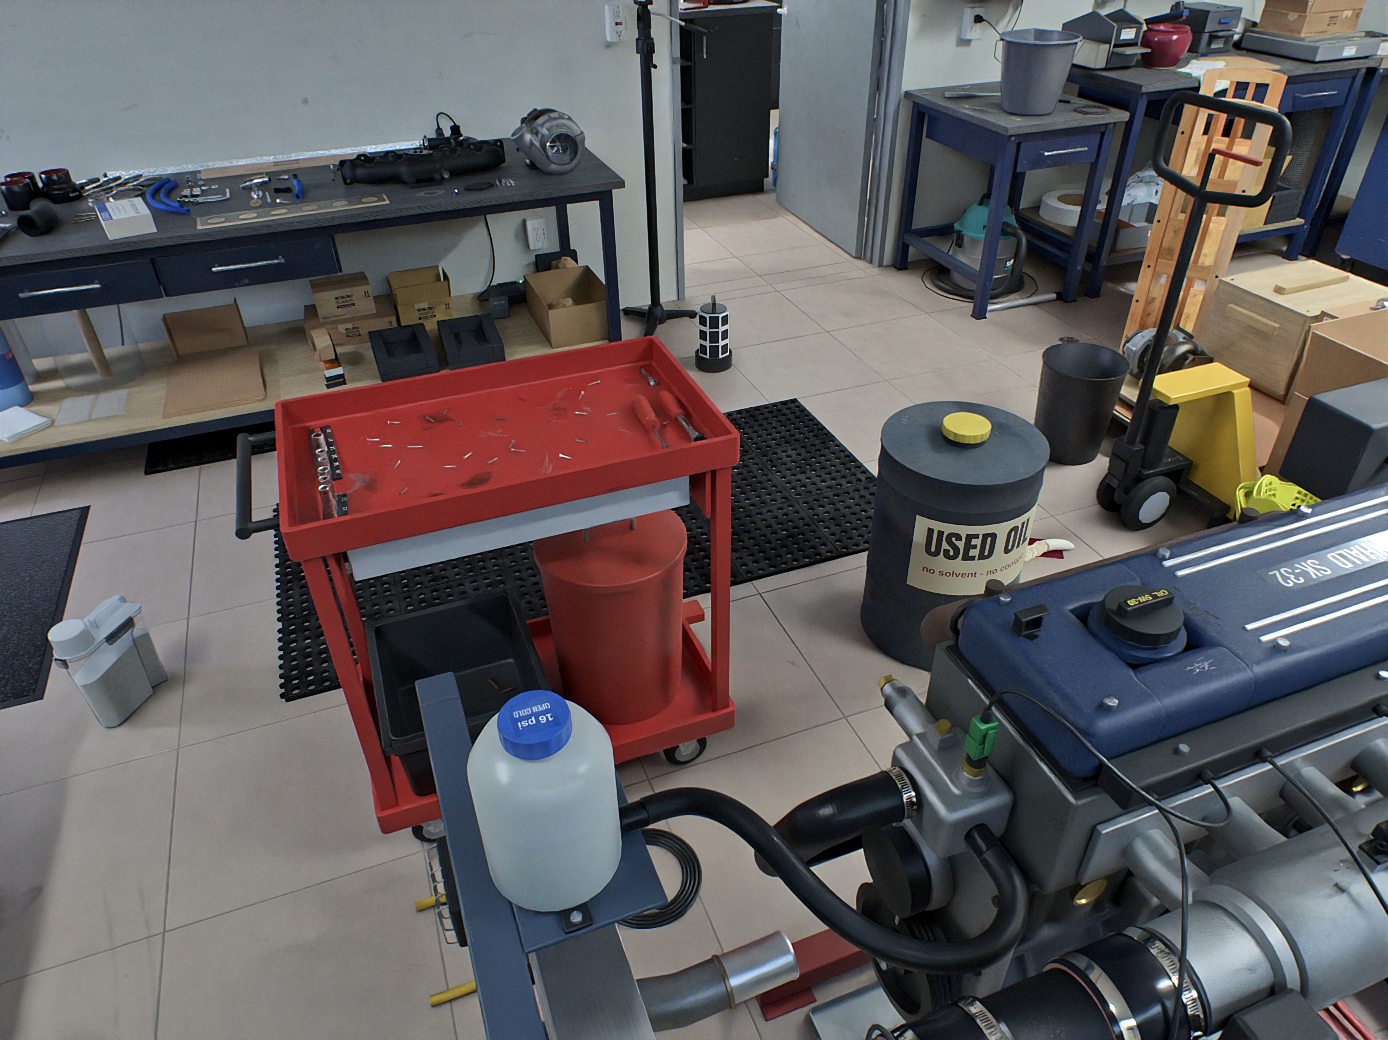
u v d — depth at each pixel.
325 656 2.418
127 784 2.109
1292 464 1.340
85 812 2.048
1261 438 3.003
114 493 3.078
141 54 3.132
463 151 3.160
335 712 2.277
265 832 2.000
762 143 5.449
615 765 2.132
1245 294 3.200
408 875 1.910
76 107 3.145
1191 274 3.457
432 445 1.717
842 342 3.933
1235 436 2.651
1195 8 4.190
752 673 2.363
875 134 4.379
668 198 4.059
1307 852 0.741
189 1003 1.703
